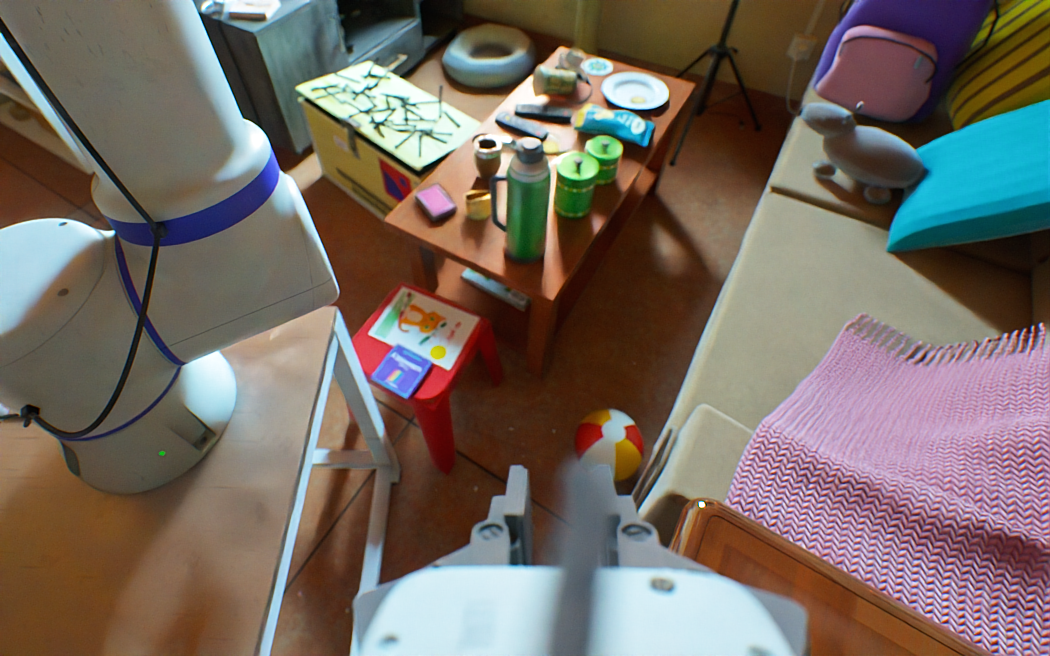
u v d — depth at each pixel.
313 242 0.543
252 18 1.755
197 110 0.431
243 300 0.527
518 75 2.374
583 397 1.420
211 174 0.457
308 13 1.847
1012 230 0.983
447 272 1.566
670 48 2.273
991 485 0.676
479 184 1.368
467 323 1.231
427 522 1.232
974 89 1.250
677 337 1.529
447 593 0.141
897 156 1.156
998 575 0.597
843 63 1.387
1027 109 1.096
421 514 1.244
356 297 1.668
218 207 0.462
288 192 0.543
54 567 0.575
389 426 1.388
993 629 0.564
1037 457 0.673
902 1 1.264
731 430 0.723
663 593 0.134
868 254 1.130
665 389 1.426
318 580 1.164
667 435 0.827
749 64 2.139
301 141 2.053
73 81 0.379
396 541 1.208
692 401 0.930
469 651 0.118
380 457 1.155
